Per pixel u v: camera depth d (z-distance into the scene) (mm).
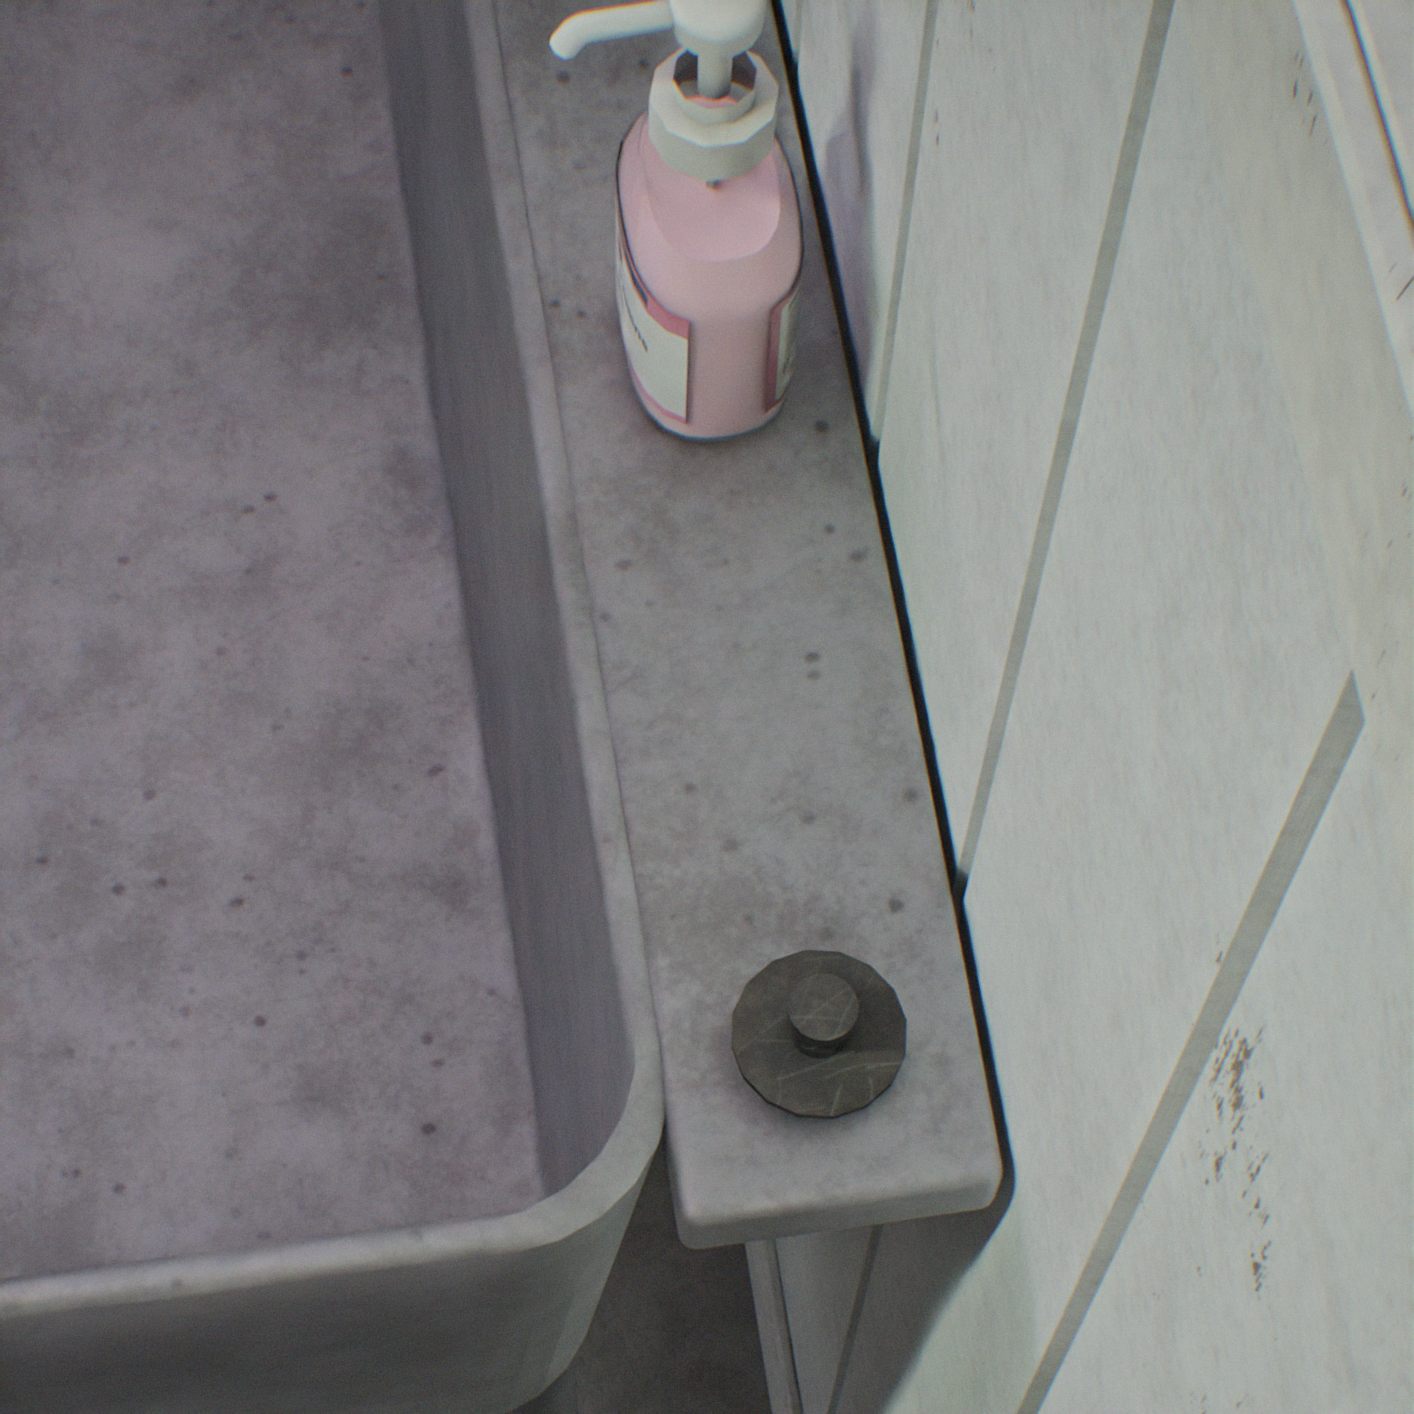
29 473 1339
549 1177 1231
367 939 1270
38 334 1360
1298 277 515
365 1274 955
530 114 1074
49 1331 972
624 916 982
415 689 1303
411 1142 1243
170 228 1375
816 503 1025
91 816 1289
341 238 1371
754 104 923
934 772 1014
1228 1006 693
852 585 1016
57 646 1313
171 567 1323
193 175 1383
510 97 1078
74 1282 950
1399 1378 576
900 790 993
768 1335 1802
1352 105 484
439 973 1264
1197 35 551
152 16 1411
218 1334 1007
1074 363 731
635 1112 963
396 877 1277
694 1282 1875
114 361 1355
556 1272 1000
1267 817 619
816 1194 954
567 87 1078
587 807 998
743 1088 964
